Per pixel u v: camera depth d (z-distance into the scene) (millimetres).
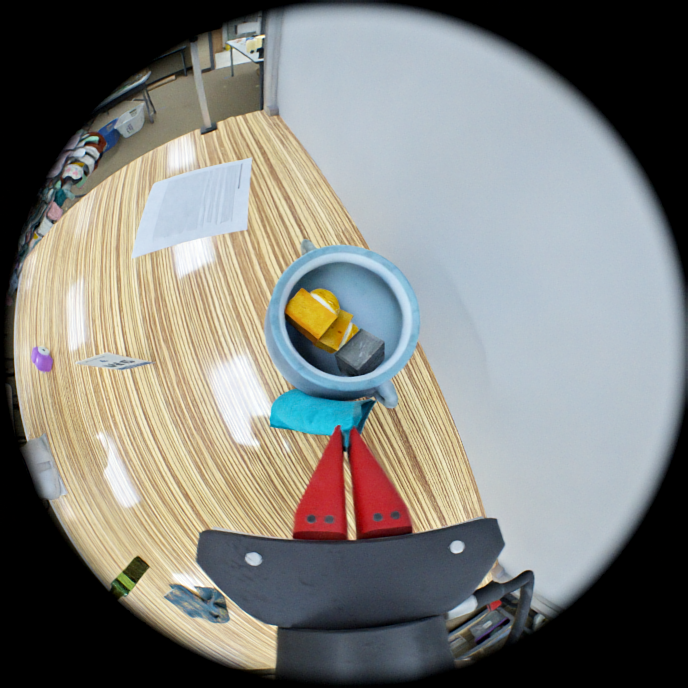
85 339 330
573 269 145
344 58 198
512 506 339
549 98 63
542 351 217
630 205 60
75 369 310
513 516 340
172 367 381
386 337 401
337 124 348
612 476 122
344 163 412
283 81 390
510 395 291
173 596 241
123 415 335
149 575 244
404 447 444
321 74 269
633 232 69
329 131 385
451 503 442
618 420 122
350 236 498
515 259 207
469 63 91
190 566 293
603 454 141
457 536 66
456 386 420
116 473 301
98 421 312
